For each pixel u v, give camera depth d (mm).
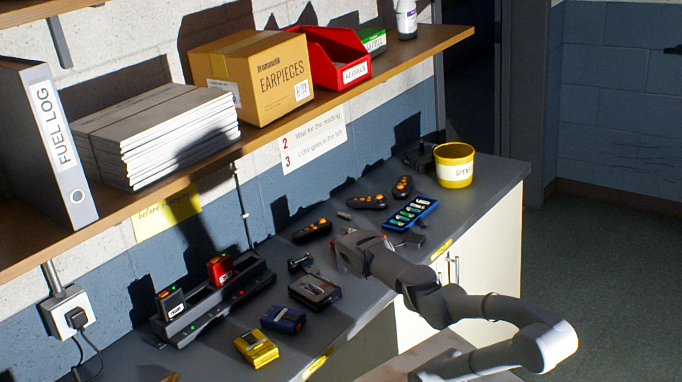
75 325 1391
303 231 1874
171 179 1274
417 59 1831
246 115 1467
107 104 1417
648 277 2947
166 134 1262
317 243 1860
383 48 1895
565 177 3666
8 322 1351
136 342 1558
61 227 1147
